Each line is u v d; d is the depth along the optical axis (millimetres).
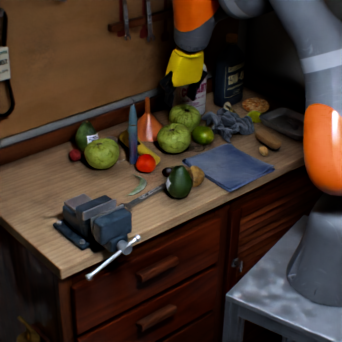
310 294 1718
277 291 1754
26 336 1854
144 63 2292
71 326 1799
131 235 1787
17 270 1888
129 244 1680
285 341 2246
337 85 1534
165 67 2360
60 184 1993
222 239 2079
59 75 2091
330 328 1637
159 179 2024
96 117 2247
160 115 2381
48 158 2119
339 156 1521
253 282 1784
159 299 1961
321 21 1513
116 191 1965
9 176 2026
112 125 2301
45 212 1870
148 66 2308
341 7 2219
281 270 1827
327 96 1541
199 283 2055
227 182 2002
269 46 2516
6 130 2044
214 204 1953
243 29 2558
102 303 1811
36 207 1890
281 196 2158
